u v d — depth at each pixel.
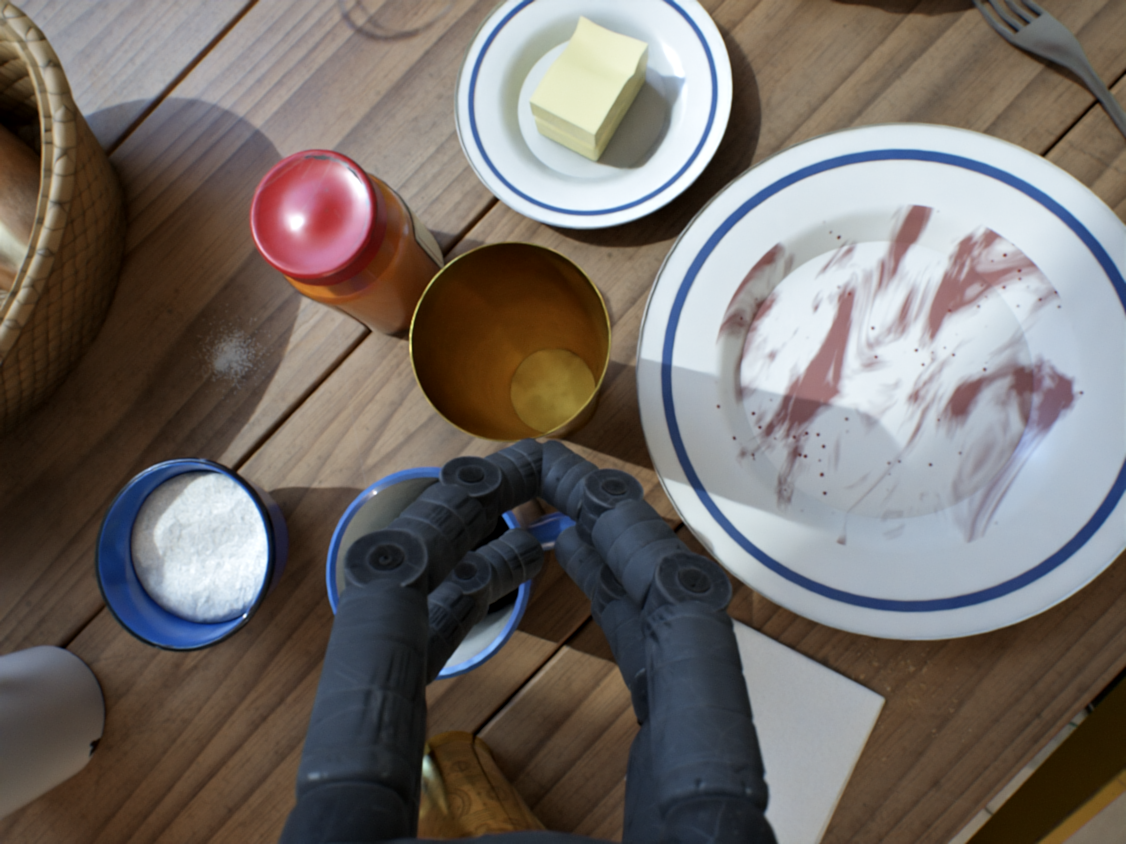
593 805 0.315
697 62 0.325
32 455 0.360
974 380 0.308
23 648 0.351
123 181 0.368
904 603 0.290
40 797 0.343
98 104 0.374
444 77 0.353
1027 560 0.287
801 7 0.337
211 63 0.369
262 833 0.330
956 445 0.306
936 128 0.304
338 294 0.276
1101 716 0.441
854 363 0.314
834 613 0.292
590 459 0.328
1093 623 0.299
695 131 0.322
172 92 0.370
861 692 0.304
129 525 0.308
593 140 0.312
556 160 0.338
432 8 0.358
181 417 0.353
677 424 0.307
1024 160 0.299
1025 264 0.301
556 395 0.325
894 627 0.288
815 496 0.311
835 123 0.330
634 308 0.332
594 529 0.155
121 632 0.346
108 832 0.338
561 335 0.298
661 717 0.114
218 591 0.307
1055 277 0.298
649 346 0.310
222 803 0.333
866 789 0.303
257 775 0.332
